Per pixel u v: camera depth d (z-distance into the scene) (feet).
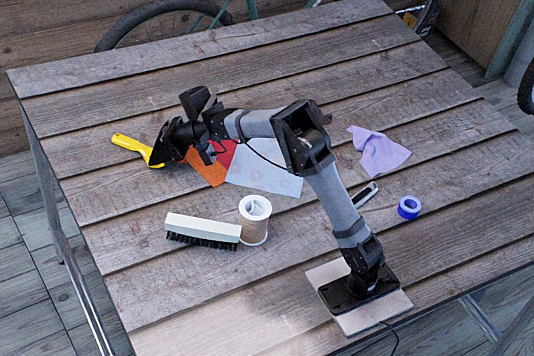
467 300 7.648
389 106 6.333
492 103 11.222
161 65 6.320
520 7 10.557
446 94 6.550
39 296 7.831
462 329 8.226
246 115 4.640
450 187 5.715
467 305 7.619
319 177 4.340
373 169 5.694
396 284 4.883
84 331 7.604
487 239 5.377
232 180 5.452
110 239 4.932
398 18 7.323
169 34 9.164
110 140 5.596
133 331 4.465
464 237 5.361
